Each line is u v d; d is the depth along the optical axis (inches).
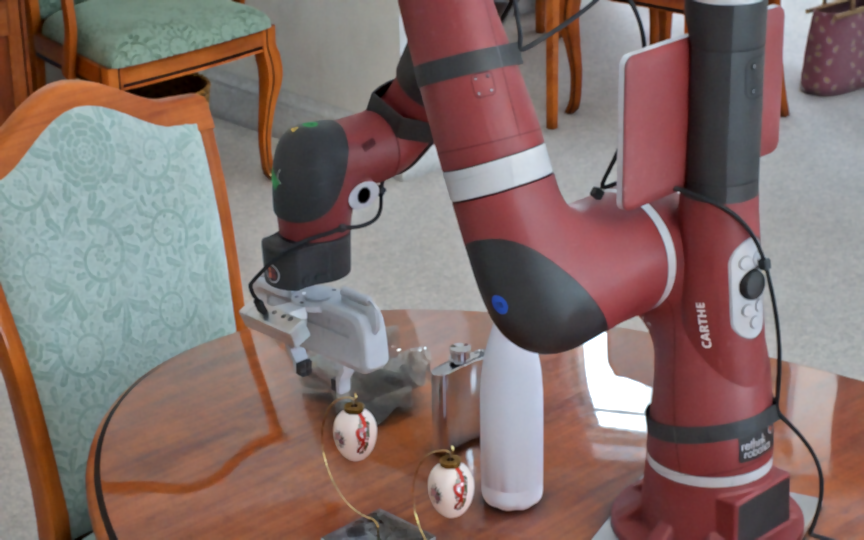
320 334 92.06
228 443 96.19
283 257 89.35
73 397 108.31
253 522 89.24
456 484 80.56
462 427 94.88
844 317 178.64
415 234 199.13
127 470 93.94
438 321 108.59
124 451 95.69
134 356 110.72
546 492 91.11
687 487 84.27
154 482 92.82
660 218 81.67
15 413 108.07
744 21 77.37
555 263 78.01
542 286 78.00
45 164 107.28
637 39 259.15
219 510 90.29
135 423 98.34
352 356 90.79
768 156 217.51
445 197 208.36
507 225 77.75
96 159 109.21
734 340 82.20
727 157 79.46
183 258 112.81
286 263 89.45
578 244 78.65
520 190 77.67
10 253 105.71
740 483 84.07
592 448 94.88
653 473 85.56
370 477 92.78
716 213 80.38
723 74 78.16
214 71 232.33
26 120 107.39
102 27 199.23
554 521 88.71
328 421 98.06
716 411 82.95
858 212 201.81
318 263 90.12
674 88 78.70
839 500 89.83
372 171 90.49
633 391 100.29
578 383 101.26
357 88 214.99
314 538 87.84
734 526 83.84
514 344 80.23
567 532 87.81
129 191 110.45
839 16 232.21
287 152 88.62
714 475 83.73
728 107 78.66
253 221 203.37
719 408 82.92
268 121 211.67
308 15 217.47
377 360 90.62
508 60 77.77
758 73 78.70
